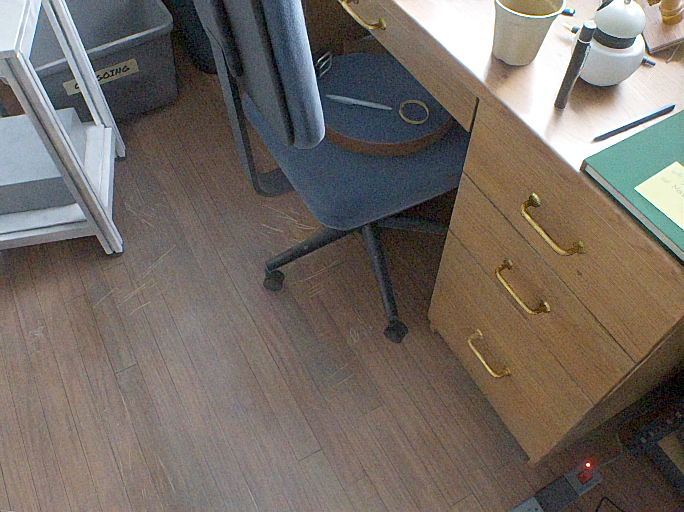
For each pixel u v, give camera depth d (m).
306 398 1.292
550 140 0.697
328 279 1.471
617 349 0.754
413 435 1.244
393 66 1.233
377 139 1.107
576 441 1.234
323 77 1.212
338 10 1.312
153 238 1.545
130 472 1.198
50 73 1.527
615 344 0.754
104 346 1.363
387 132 1.118
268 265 1.386
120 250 1.487
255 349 1.360
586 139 0.699
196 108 1.838
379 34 0.978
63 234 1.397
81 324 1.397
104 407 1.278
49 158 1.369
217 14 0.792
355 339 1.375
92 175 1.473
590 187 0.658
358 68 1.229
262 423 1.259
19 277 1.474
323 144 1.099
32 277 1.474
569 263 0.773
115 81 1.672
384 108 1.150
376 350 1.359
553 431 1.004
